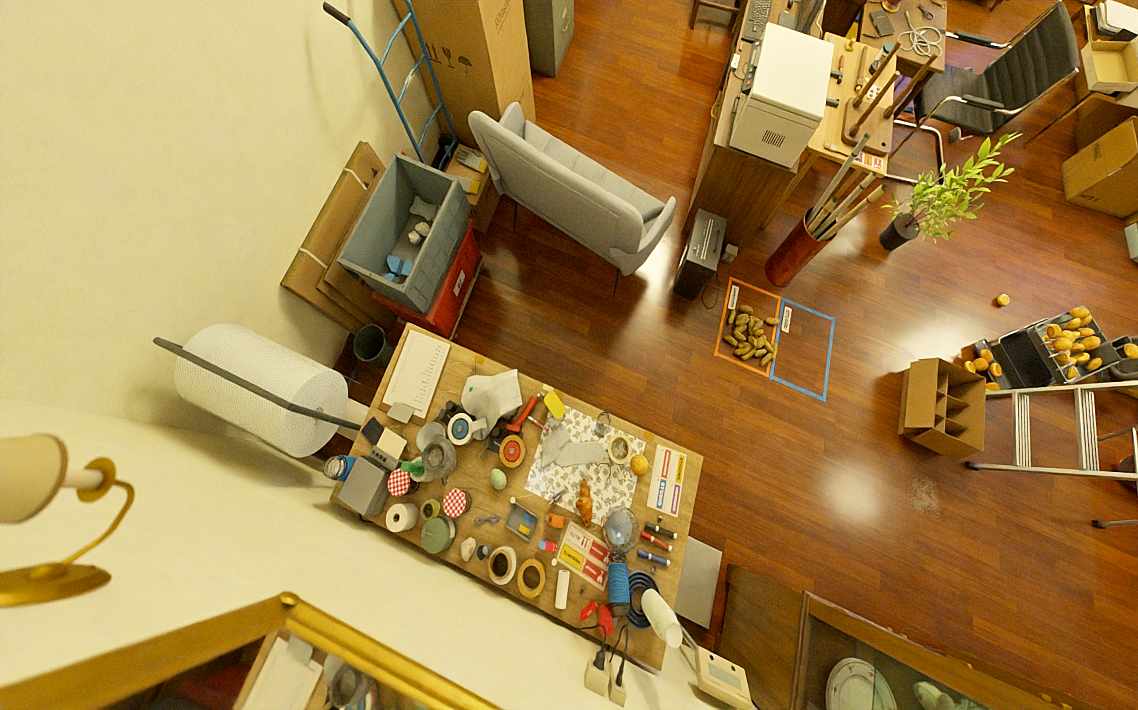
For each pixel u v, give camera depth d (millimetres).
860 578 2125
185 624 607
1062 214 2795
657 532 1460
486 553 1403
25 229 1032
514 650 1038
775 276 2546
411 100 2345
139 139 1204
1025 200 2823
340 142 1929
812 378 2429
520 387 1601
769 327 2517
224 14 1328
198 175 1381
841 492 2246
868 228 2734
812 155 2123
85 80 1064
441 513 1464
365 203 2071
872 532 2190
